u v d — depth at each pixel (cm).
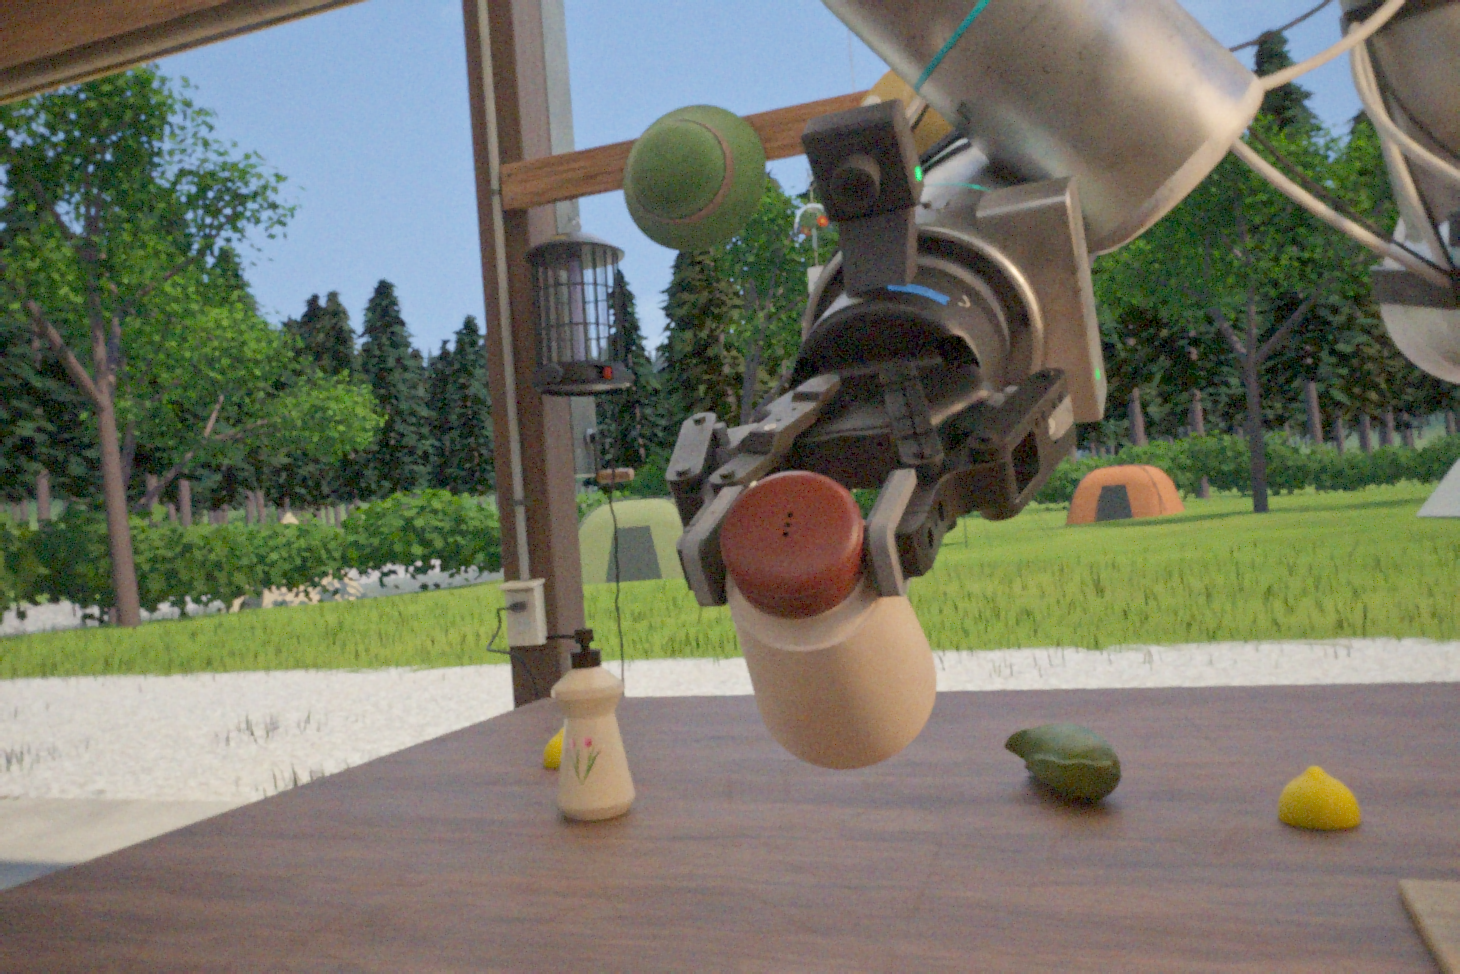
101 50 290.3
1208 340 4699.8
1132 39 46.9
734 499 34.2
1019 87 48.2
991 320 42.7
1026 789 105.3
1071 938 69.8
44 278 1748.1
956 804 102.1
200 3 273.5
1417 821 87.1
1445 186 65.1
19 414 4986.3
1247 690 144.8
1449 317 64.8
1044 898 77.0
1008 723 135.9
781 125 207.1
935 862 86.3
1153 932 69.7
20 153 1648.5
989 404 37.5
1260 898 73.9
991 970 66.0
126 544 1782.5
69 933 85.5
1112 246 51.2
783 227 3157.1
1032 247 44.4
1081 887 78.5
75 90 1785.3
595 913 80.9
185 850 107.0
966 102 50.1
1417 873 76.2
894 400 36.5
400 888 90.2
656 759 131.1
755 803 107.9
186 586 1860.0
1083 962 66.2
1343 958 64.0
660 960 71.4
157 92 1872.0
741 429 41.6
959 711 145.8
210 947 80.1
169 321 2195.4
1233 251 2547.2
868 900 79.2
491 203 231.3
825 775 116.9
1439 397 4987.7
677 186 201.4
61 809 503.4
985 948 69.3
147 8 279.4
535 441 228.1
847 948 71.0
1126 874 80.4
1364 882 75.3
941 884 81.3
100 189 1774.3
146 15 279.6
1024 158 50.3
